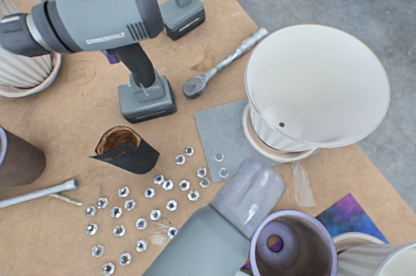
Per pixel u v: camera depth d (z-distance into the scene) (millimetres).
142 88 347
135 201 397
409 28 1668
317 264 299
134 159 308
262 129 313
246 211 389
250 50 501
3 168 328
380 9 1732
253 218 385
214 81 476
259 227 285
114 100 464
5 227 386
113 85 476
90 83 479
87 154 427
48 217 390
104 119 450
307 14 1727
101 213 391
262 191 399
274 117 422
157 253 369
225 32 518
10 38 228
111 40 249
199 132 434
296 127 415
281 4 1764
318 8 1745
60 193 404
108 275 360
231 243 144
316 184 402
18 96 438
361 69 294
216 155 411
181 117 449
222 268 141
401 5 1743
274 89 401
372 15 1714
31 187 408
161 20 251
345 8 1741
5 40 229
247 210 389
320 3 1762
